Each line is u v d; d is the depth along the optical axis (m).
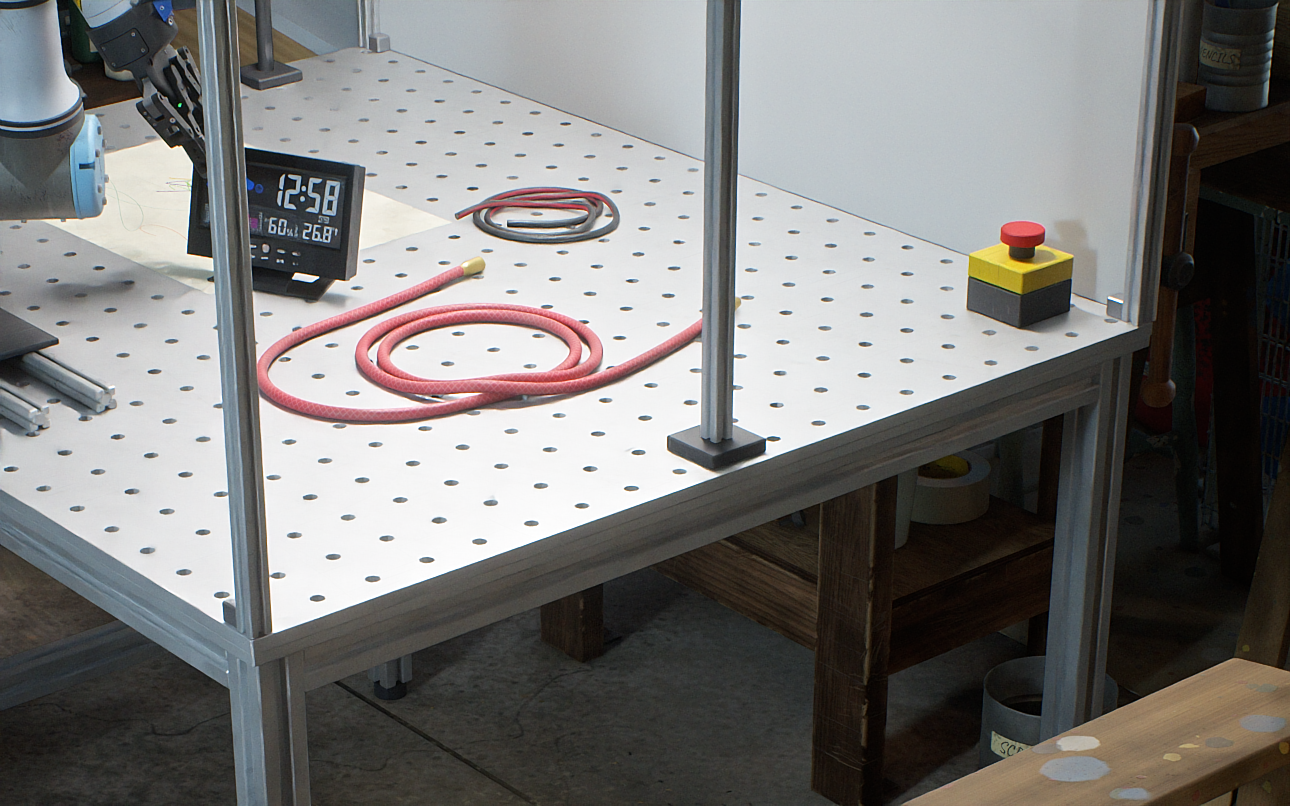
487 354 2.797
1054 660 3.002
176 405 2.706
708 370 2.562
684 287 2.936
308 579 2.396
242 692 2.368
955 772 3.824
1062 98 2.837
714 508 2.580
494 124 3.386
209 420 2.675
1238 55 3.277
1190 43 3.354
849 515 3.572
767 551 3.778
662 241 3.049
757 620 3.831
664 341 2.817
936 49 2.944
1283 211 3.408
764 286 2.935
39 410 2.657
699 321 2.827
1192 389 4.259
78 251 3.055
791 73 3.112
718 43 2.423
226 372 2.215
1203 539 4.394
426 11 3.562
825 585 3.646
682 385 2.724
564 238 3.046
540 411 2.679
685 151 3.279
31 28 2.602
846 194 3.104
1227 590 4.251
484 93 3.485
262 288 2.944
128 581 2.432
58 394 2.733
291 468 2.582
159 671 4.100
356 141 3.349
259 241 2.938
